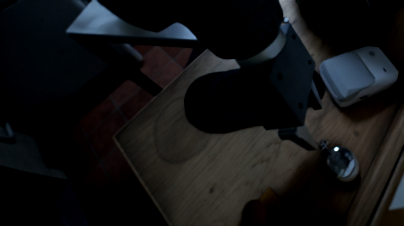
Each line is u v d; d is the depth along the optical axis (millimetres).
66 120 1391
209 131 423
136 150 418
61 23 1164
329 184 351
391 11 416
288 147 389
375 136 383
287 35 302
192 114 441
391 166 319
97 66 1398
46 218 1115
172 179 382
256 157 386
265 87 246
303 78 297
